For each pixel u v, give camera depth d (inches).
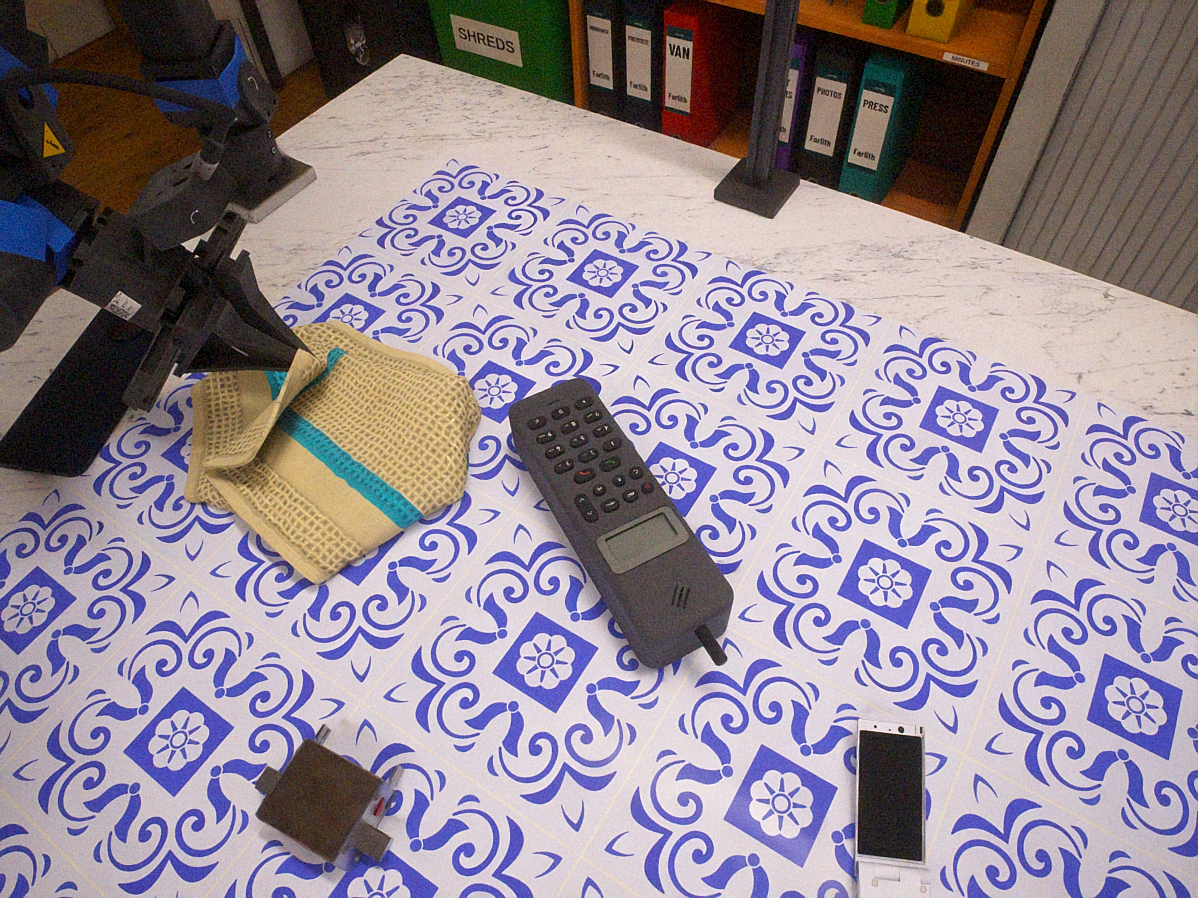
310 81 89.94
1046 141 47.50
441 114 32.48
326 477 20.30
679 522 18.35
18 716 17.79
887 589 19.10
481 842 16.01
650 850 15.83
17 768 17.07
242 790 16.73
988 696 17.45
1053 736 16.86
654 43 64.41
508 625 18.87
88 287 17.97
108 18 99.39
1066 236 50.85
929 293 25.25
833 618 18.70
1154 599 18.67
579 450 19.69
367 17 74.58
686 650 17.86
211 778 16.89
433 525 20.60
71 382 23.63
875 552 19.72
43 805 16.59
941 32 51.64
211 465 20.58
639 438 22.09
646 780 16.65
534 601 19.22
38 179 16.33
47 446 22.15
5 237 15.66
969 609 18.71
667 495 18.94
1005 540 19.79
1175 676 17.52
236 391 23.29
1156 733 16.79
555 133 31.34
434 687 18.00
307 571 19.15
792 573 19.45
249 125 27.27
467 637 18.71
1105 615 18.48
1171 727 16.85
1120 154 45.56
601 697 17.75
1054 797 16.11
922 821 15.59
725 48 67.62
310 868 15.78
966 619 18.56
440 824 16.24
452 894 15.44
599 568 17.91
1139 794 16.06
